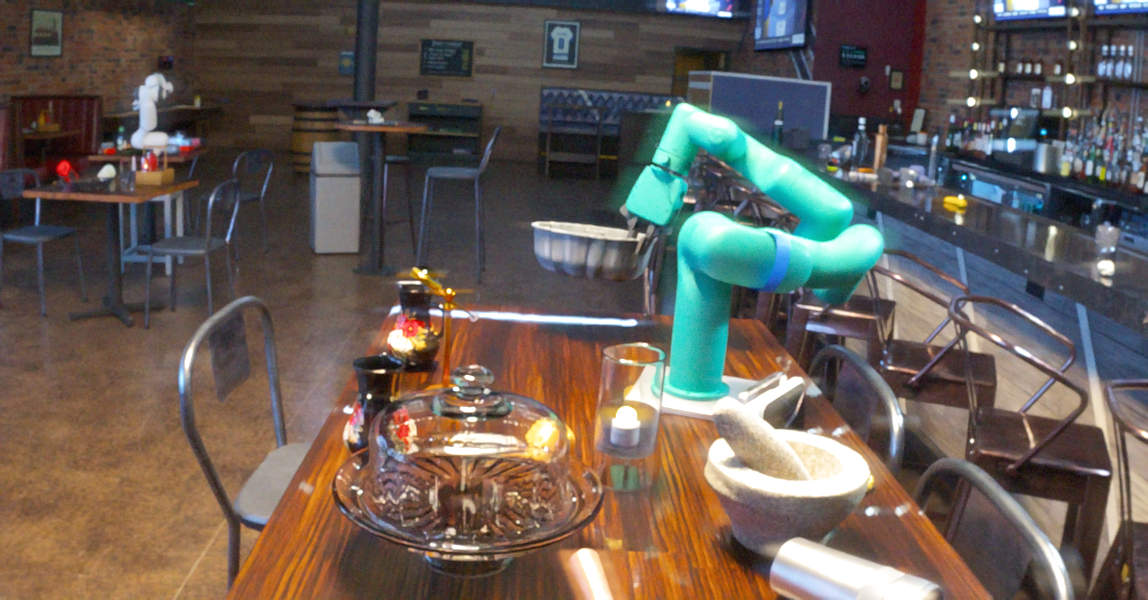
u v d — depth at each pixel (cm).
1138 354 222.0
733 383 164.4
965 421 328.9
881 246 157.5
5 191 478.0
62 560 239.0
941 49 1007.2
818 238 170.5
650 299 615.2
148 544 256.8
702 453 135.9
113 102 1148.8
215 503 288.9
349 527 106.1
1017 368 292.2
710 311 152.1
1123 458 128.8
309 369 429.9
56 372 390.5
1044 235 288.3
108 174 488.5
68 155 876.5
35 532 251.4
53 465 298.5
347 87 1460.8
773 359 185.6
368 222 838.0
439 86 1465.3
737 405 103.9
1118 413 127.0
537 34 1451.5
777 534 101.5
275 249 694.8
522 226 868.4
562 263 185.3
